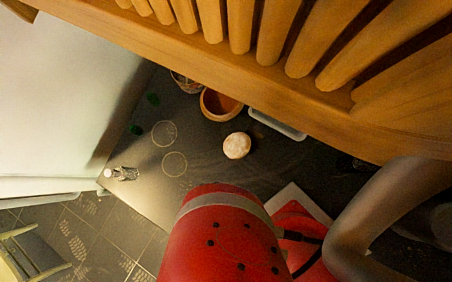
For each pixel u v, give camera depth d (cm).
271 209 53.5
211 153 59.3
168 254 15.6
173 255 14.8
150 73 74.5
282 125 53.8
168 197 62.9
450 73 5.0
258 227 16.5
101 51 52.7
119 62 59.6
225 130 58.2
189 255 14.0
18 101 42.8
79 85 52.7
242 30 7.1
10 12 34.0
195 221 17.2
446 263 46.6
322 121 8.7
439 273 46.8
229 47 8.7
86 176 78.9
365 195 8.6
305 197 51.2
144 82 74.4
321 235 43.9
